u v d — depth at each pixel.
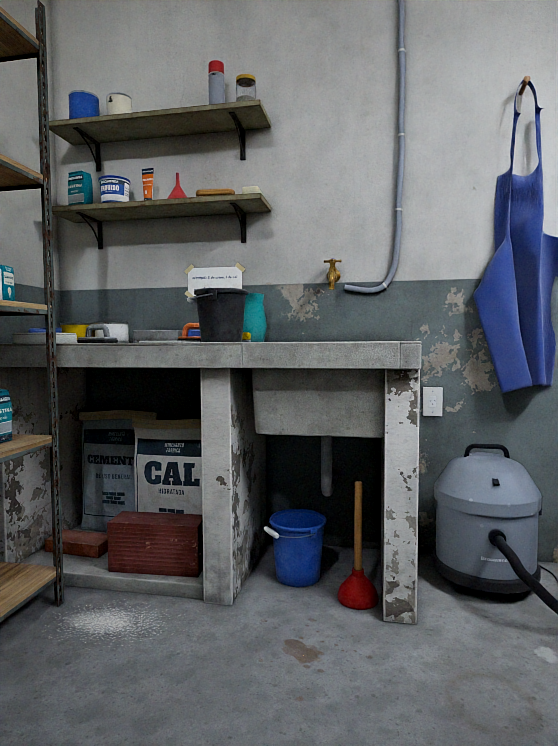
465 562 1.648
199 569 1.756
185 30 2.086
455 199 1.920
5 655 1.373
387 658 1.351
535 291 1.799
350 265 2.013
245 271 2.099
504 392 1.828
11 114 1.963
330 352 1.470
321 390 1.560
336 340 2.040
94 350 1.619
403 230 1.964
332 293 2.032
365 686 1.241
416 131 1.933
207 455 1.608
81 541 1.908
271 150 2.047
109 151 2.185
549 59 1.828
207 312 1.581
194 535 1.707
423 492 2.009
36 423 1.937
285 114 2.027
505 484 1.611
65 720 1.135
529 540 1.620
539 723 1.118
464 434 1.965
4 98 1.925
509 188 1.840
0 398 1.490
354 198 1.994
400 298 1.981
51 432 1.623
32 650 1.394
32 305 1.494
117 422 2.159
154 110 1.925
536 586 1.436
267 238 2.072
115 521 1.759
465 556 1.647
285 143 2.034
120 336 2.059
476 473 1.650
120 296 2.215
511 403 1.924
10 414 1.527
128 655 1.370
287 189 2.044
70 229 2.245
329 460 1.753
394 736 1.084
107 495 2.120
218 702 1.189
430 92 1.914
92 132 2.077
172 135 2.111
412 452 1.480
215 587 1.630
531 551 1.630
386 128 1.953
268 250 2.074
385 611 1.525
